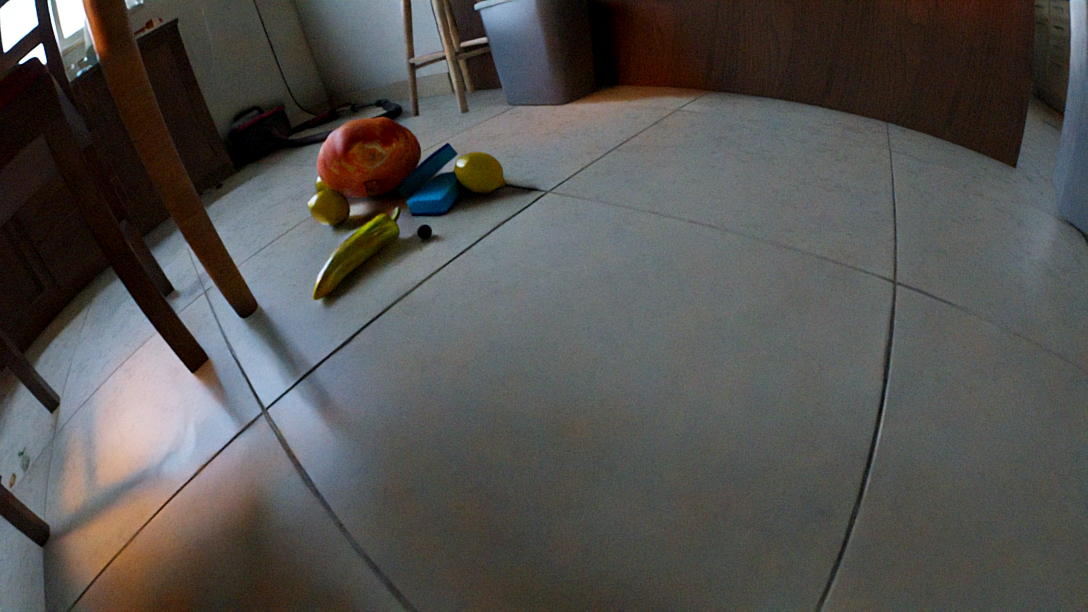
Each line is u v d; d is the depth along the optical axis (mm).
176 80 1199
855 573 160
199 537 252
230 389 391
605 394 300
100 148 1029
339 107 1936
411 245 537
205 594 212
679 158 590
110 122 1028
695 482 234
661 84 975
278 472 296
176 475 307
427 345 380
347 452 302
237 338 467
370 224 522
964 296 272
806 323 304
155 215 1371
